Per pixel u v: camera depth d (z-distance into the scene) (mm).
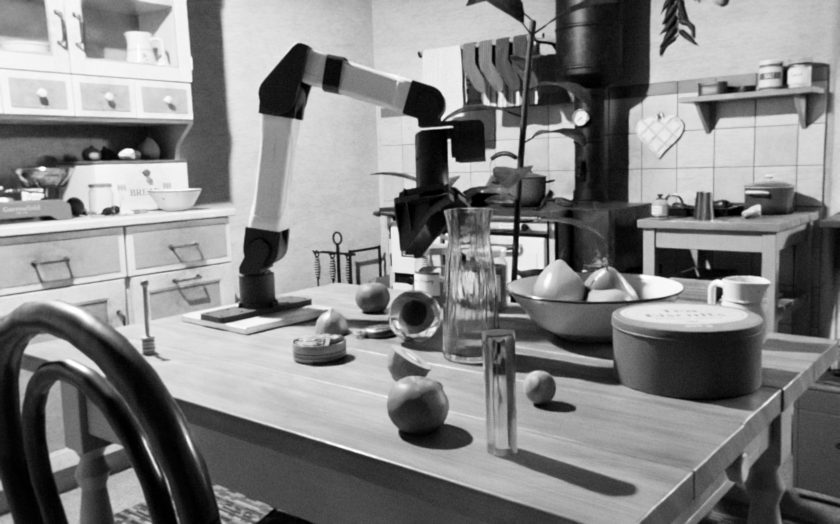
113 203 2723
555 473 662
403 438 754
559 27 3065
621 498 612
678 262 3187
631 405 833
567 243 2834
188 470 643
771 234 2481
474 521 717
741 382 851
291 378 975
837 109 2826
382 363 1033
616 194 3326
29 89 2459
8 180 2717
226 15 3395
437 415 750
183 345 1174
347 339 1178
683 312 935
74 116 2595
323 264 3925
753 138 2949
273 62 3610
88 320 678
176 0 2846
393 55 4051
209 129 3354
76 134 2892
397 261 3232
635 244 2883
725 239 2583
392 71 4068
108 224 2474
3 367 783
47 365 733
